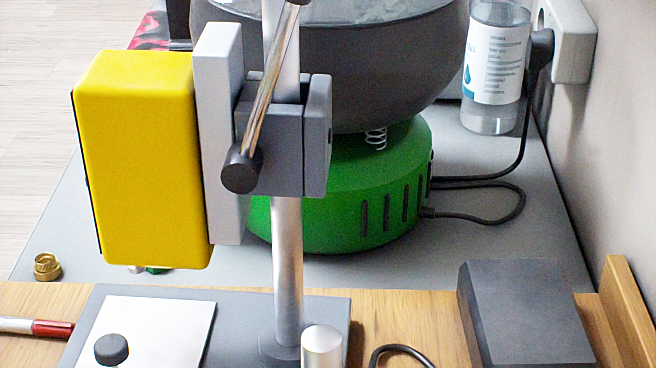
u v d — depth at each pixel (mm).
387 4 998
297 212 646
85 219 1015
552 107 1147
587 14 976
